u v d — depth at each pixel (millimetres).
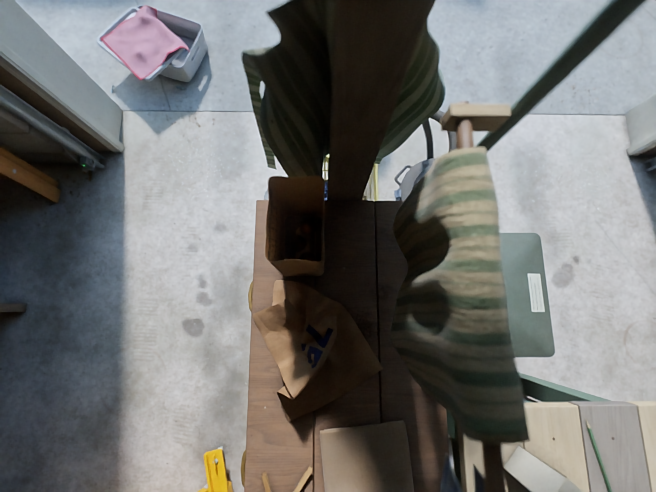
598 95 1979
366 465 790
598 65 2018
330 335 811
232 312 1699
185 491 1541
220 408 1611
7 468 1546
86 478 1544
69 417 1592
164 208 1798
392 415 822
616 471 788
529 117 1943
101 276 1723
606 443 800
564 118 1945
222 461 1477
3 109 1403
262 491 785
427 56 575
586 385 1662
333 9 398
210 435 1588
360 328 860
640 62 2028
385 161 1874
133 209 1794
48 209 1786
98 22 2014
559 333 1708
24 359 1638
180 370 1641
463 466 795
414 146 1894
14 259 1731
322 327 808
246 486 786
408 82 621
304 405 815
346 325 856
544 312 1145
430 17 2063
